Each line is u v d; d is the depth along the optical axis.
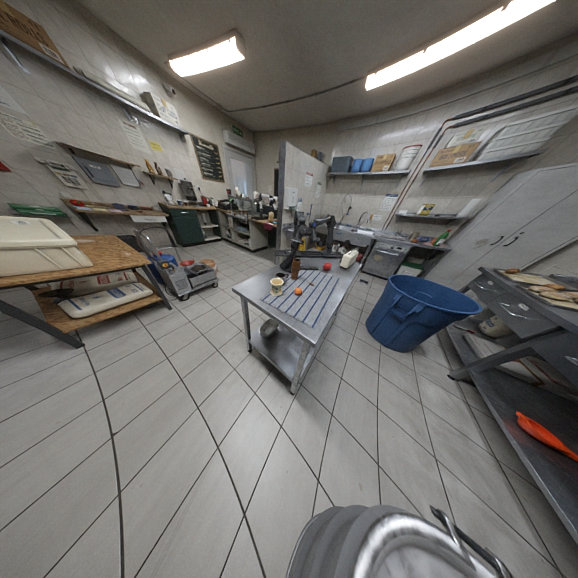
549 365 1.521
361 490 0.948
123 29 2.446
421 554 0.398
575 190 2.025
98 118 2.559
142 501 0.889
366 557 0.366
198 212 3.784
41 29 2.174
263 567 0.799
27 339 1.531
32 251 1.151
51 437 1.067
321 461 0.989
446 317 1.265
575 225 2.098
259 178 4.701
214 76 2.578
